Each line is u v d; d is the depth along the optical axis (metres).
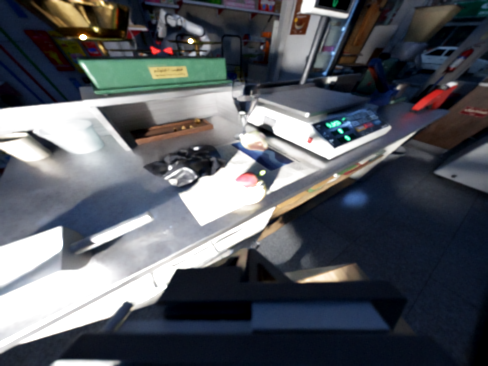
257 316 0.050
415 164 1.829
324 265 0.963
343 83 1.008
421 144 2.050
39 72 1.318
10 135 0.390
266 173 0.394
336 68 2.810
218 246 0.419
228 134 0.557
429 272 0.948
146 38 3.067
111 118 0.496
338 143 0.426
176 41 0.363
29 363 0.646
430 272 0.948
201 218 0.289
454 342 0.724
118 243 0.250
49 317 0.182
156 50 0.345
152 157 0.436
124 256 0.236
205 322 0.054
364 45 3.133
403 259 1.003
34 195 0.321
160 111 0.557
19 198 0.314
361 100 0.521
